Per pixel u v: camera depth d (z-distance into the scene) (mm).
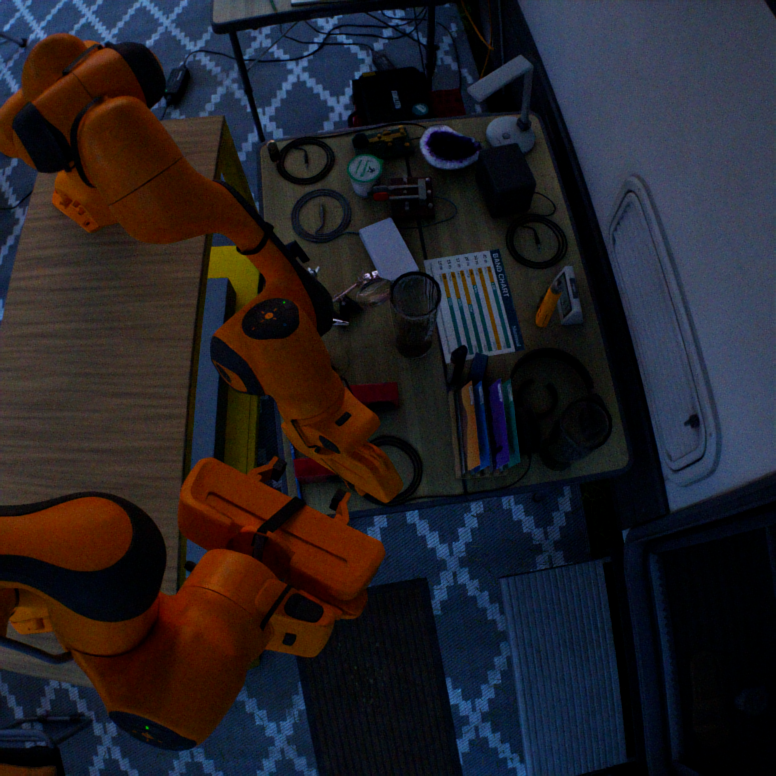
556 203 1334
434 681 1683
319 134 1401
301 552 608
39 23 2532
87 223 1307
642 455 1213
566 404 1204
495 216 1311
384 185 1302
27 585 416
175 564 1096
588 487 1837
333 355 1245
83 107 714
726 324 863
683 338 985
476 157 1332
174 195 746
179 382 1197
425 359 1238
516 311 1262
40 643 1050
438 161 1332
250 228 838
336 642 1723
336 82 2305
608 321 1318
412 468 1177
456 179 1356
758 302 768
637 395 1212
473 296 1273
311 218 1336
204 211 781
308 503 1163
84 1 2558
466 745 1627
